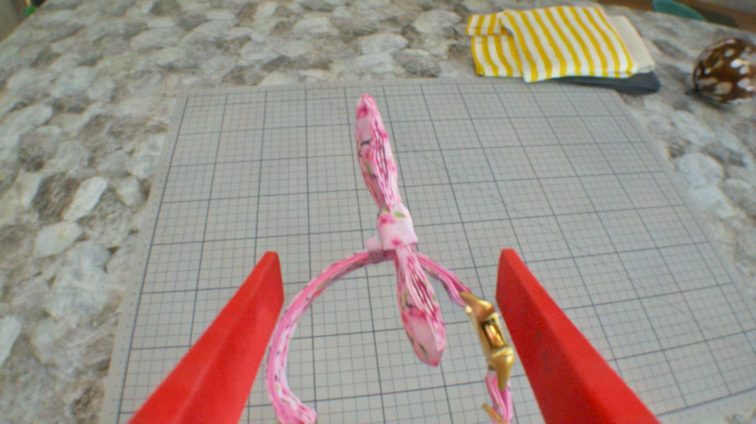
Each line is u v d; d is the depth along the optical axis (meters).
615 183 0.430
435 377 0.304
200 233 0.373
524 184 0.423
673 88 0.555
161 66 0.534
